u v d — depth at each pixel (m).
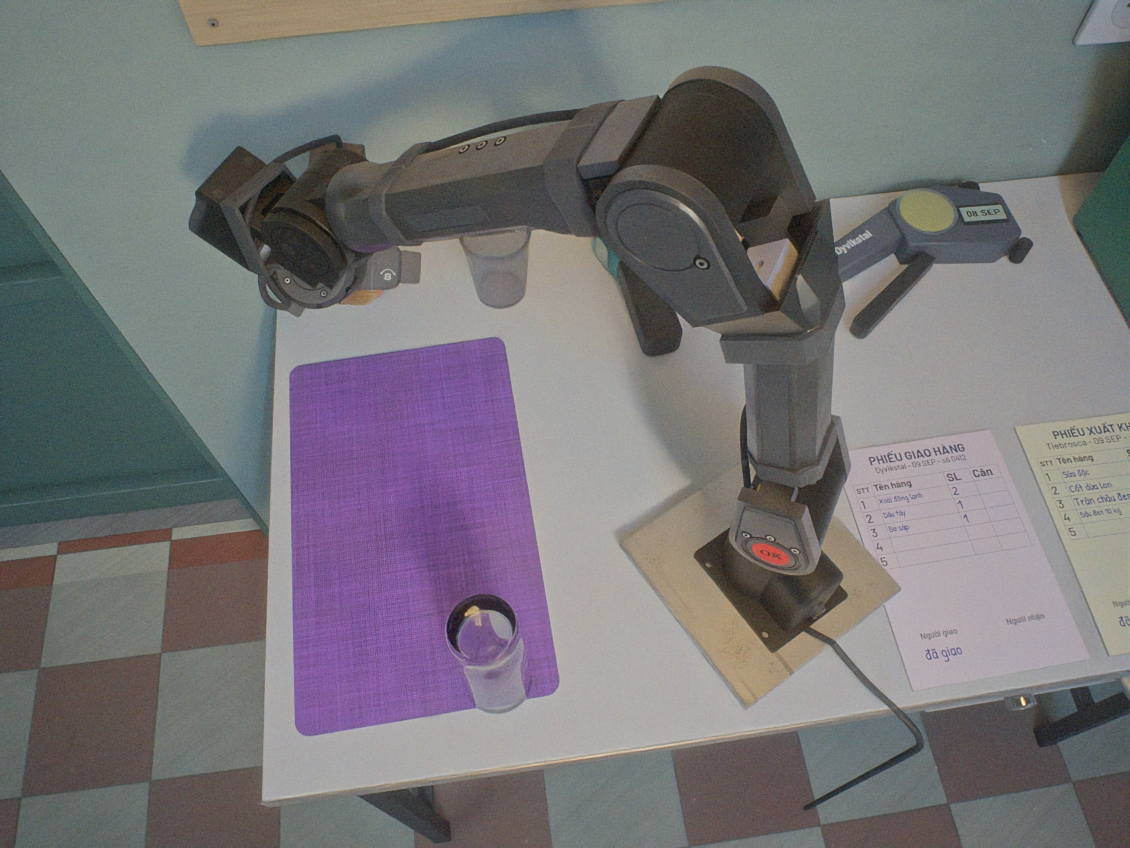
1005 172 0.951
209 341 1.011
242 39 0.679
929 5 0.753
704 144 0.383
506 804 1.344
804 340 0.434
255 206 0.601
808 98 0.825
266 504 1.376
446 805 1.344
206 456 1.228
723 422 0.807
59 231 0.835
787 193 0.437
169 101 0.730
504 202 0.453
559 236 0.920
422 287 0.887
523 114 0.796
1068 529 0.748
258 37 0.679
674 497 0.770
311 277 0.590
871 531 0.749
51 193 0.795
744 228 0.449
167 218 0.841
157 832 1.324
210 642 1.472
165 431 1.423
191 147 0.774
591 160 0.404
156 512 1.592
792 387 0.470
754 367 0.471
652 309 0.829
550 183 0.423
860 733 1.393
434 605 0.719
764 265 0.439
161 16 0.665
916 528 0.750
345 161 0.568
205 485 1.536
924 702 0.681
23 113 0.719
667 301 0.431
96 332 1.190
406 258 0.757
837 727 1.398
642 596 0.725
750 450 0.554
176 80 0.714
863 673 0.692
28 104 0.712
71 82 0.701
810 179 0.920
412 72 0.741
